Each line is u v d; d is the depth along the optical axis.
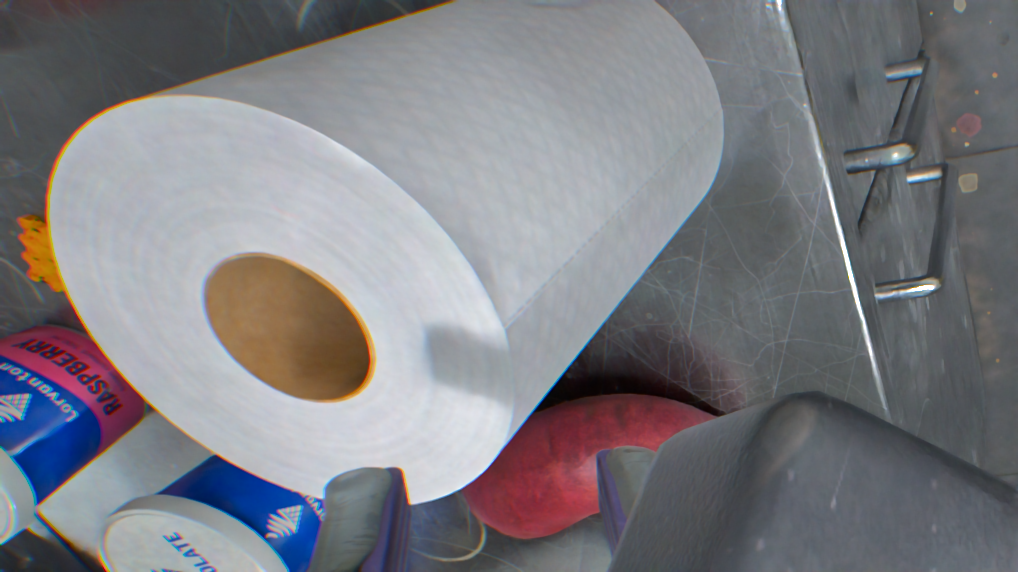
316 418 0.258
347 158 0.210
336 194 0.216
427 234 0.220
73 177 0.220
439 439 0.258
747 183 0.442
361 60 0.244
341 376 0.264
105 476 0.600
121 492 0.608
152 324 0.244
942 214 0.709
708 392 0.517
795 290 0.474
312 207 0.219
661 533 0.050
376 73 0.240
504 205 0.244
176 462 0.587
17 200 0.483
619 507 0.175
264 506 0.499
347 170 0.212
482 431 0.255
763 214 0.450
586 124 0.297
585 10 0.346
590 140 0.295
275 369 0.255
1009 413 1.567
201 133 0.210
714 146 0.414
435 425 0.255
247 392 0.255
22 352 0.500
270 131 0.208
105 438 0.530
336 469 0.269
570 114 0.291
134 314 0.242
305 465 0.269
